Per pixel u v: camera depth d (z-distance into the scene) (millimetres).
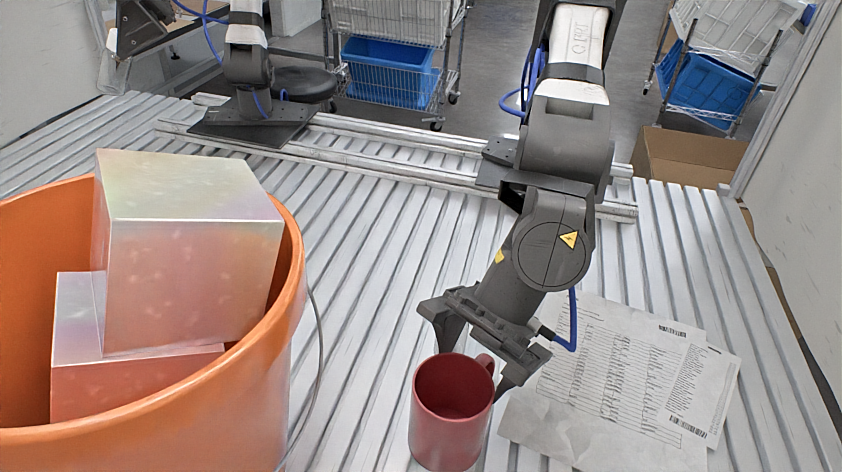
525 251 384
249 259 356
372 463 542
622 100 3706
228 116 1045
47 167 942
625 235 888
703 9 2845
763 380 675
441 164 1051
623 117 3474
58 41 1065
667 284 810
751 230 2027
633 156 2584
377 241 833
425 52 3158
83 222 448
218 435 341
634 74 4148
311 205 900
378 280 761
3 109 981
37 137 1023
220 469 368
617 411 610
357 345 663
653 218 956
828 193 738
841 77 756
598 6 527
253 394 353
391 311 714
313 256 795
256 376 324
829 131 754
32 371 441
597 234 906
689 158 2566
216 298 359
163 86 2999
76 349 337
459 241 846
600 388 634
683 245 877
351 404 595
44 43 1038
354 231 850
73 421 262
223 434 345
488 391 525
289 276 355
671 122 3459
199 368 374
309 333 674
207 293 353
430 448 513
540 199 379
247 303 375
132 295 325
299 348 654
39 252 431
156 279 328
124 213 304
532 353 472
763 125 917
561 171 437
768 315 758
